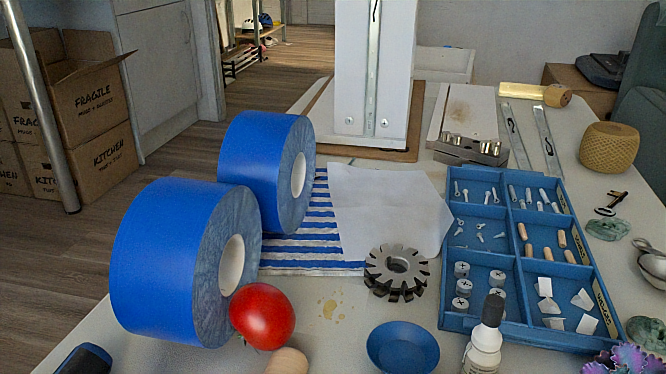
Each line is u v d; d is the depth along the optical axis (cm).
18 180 205.7
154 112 241.3
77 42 210.9
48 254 171.6
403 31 66.4
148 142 247.6
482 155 66.5
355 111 73.4
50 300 150.2
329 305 43.9
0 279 159.1
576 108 94.6
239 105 321.6
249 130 47.5
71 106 187.3
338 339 40.3
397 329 40.1
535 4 222.2
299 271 47.8
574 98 100.4
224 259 41.3
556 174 68.2
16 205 202.2
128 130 223.9
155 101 241.0
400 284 43.5
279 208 47.1
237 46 409.3
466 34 235.7
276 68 410.6
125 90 219.2
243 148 46.6
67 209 194.9
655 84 158.5
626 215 58.5
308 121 52.9
